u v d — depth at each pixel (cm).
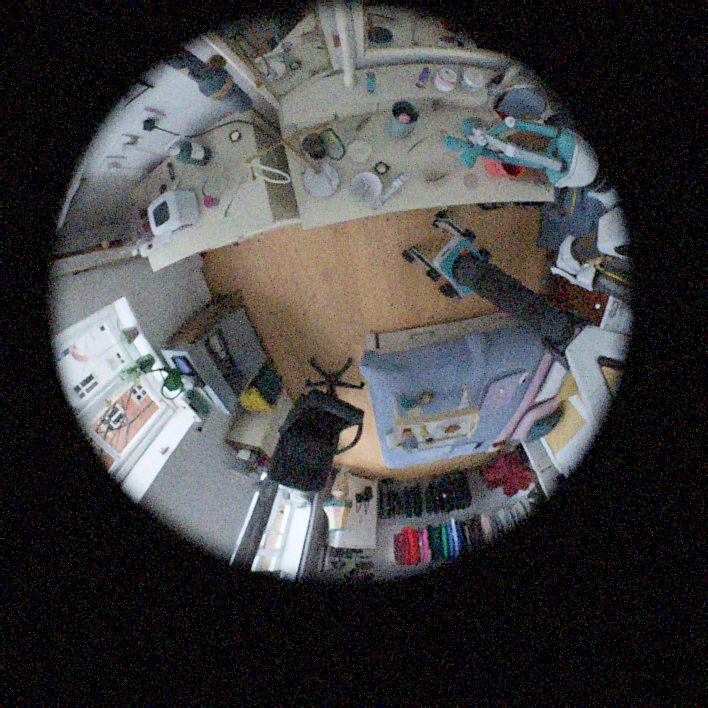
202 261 155.9
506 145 14.9
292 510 214.0
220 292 166.2
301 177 55.1
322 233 135.5
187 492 74.7
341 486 244.9
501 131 15.2
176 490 68.0
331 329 165.6
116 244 50.8
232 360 146.1
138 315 93.4
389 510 242.5
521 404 108.1
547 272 119.3
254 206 52.5
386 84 34.3
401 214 123.8
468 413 81.1
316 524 192.7
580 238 21.1
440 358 109.5
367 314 156.0
